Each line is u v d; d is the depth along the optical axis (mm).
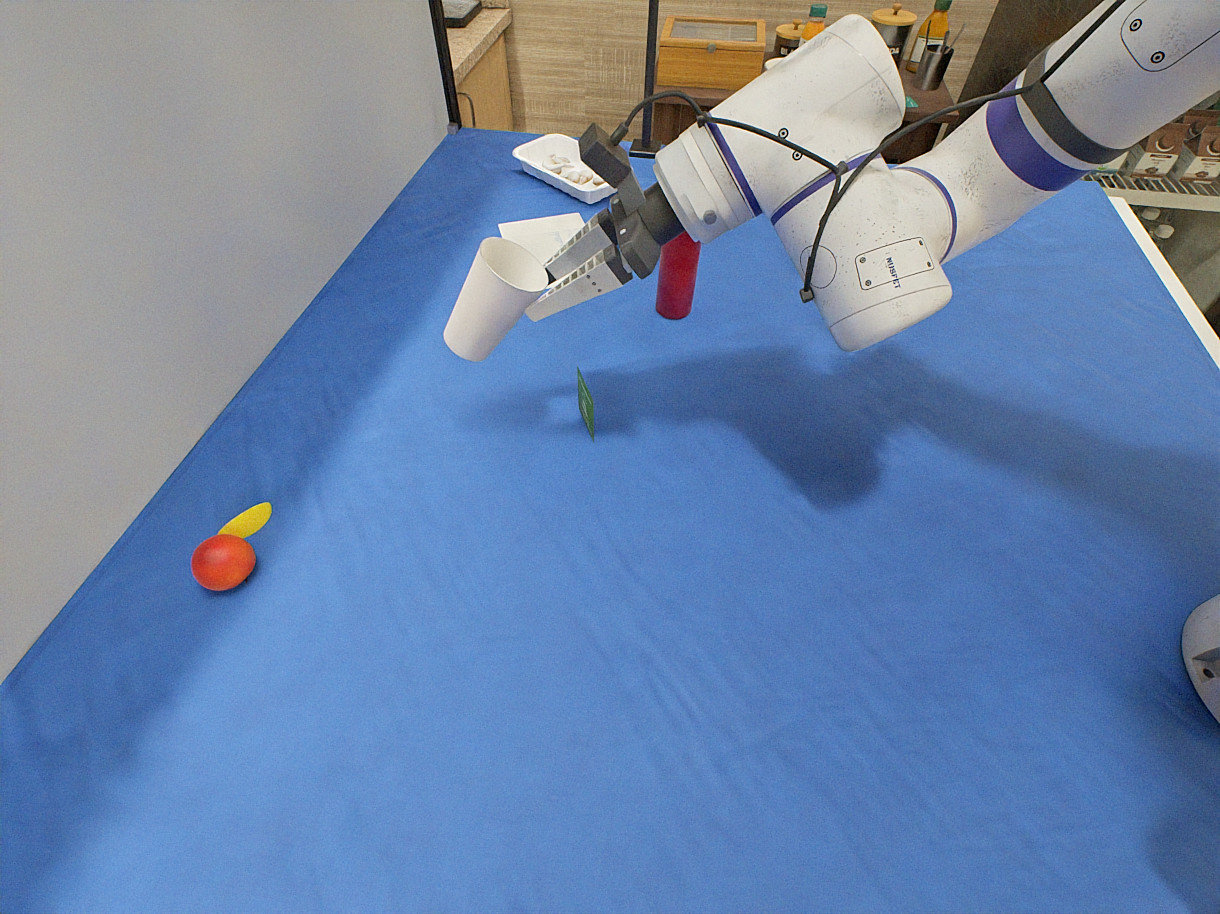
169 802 522
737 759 542
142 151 648
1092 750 545
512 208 1145
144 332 683
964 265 1021
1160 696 574
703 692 579
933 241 526
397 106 1129
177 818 515
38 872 491
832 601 637
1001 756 542
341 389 841
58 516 618
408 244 1069
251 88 781
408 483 738
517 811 517
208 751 548
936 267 512
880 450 767
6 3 509
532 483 737
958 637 612
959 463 753
